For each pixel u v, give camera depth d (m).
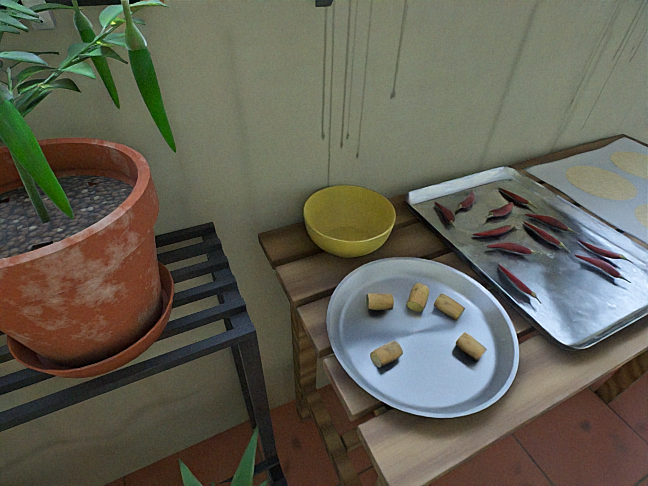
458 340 0.409
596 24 0.622
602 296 0.482
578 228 0.589
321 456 0.892
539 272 0.512
